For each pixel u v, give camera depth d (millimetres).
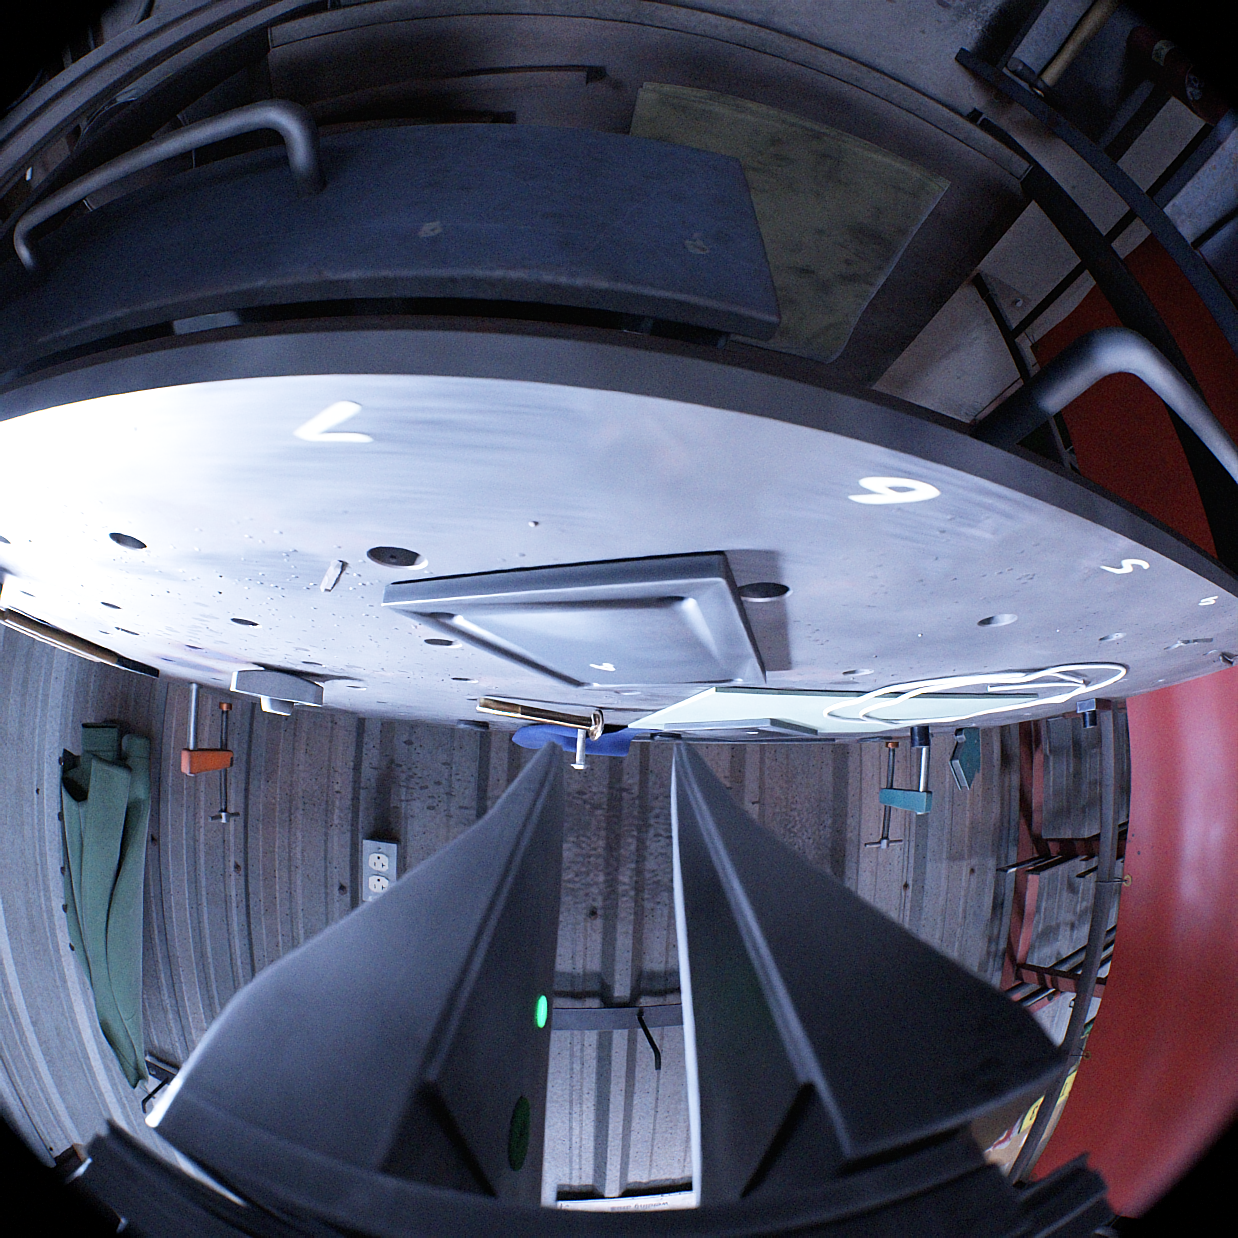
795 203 586
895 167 480
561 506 111
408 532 124
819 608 168
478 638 192
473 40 341
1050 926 1027
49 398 57
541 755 88
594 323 230
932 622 178
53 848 635
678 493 104
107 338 176
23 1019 340
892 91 366
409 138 122
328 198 108
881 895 984
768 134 477
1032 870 816
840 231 619
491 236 110
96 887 517
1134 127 228
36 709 716
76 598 192
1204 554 172
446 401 77
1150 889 407
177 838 750
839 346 841
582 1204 639
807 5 352
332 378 69
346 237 104
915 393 1255
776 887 52
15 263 83
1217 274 182
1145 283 411
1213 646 204
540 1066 60
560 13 316
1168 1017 261
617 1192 667
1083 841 812
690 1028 66
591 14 319
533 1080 55
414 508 112
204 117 327
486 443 89
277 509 110
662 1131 761
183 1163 415
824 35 403
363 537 127
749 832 64
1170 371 75
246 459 88
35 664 743
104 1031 406
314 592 171
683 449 89
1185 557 107
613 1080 768
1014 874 1050
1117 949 423
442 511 113
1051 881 1064
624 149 134
